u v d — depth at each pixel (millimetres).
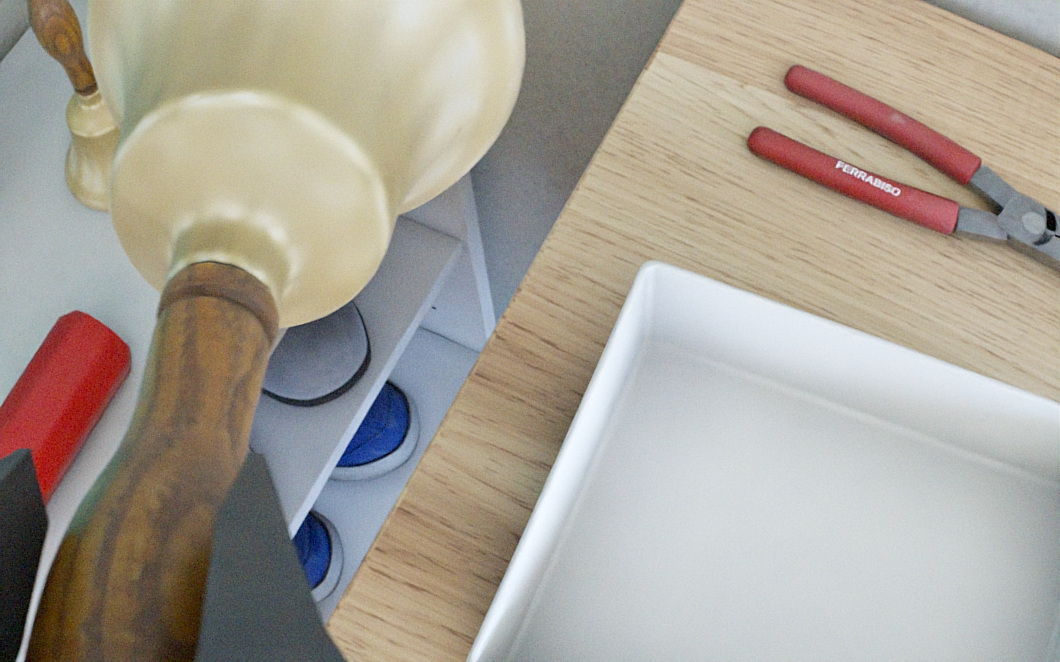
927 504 439
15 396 591
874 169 514
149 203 169
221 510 110
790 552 434
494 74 211
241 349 150
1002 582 422
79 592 114
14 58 767
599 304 491
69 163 706
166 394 141
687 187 515
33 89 752
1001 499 437
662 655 420
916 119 526
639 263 499
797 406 462
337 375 817
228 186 165
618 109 802
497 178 959
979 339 473
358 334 829
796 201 509
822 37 551
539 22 763
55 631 111
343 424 834
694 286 430
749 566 433
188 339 148
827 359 434
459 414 472
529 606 429
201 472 131
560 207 949
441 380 1058
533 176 929
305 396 823
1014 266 488
